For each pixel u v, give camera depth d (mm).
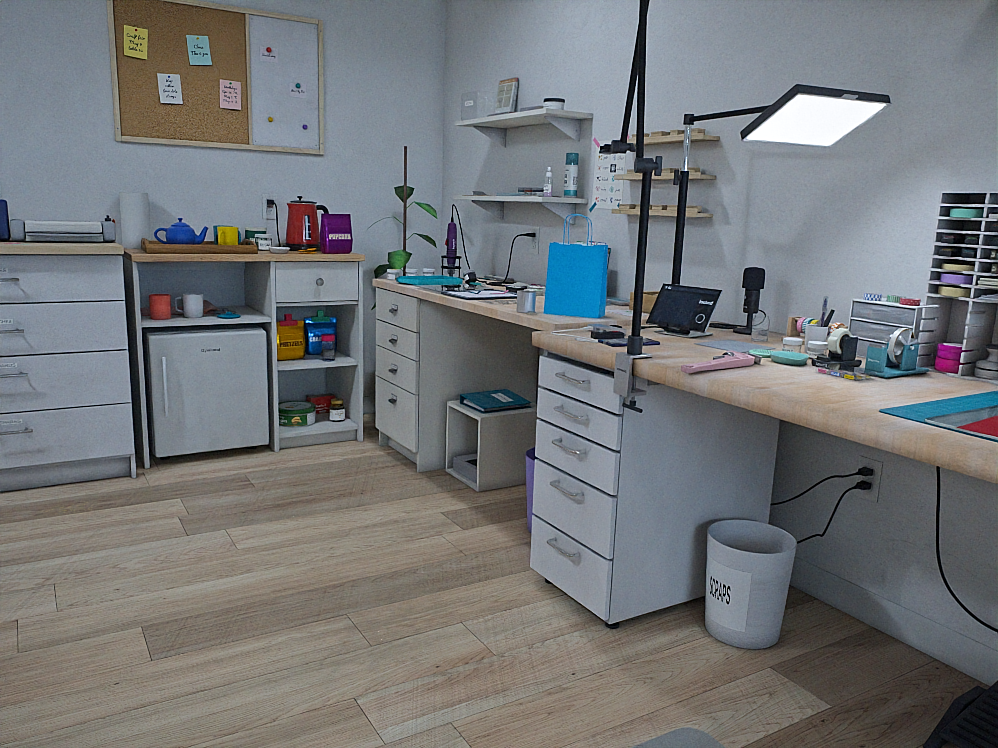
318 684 1835
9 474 2930
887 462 2120
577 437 2116
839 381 1698
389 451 3574
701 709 1794
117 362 2991
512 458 3159
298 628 2072
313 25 3670
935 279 1836
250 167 3660
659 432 2045
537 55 3346
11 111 3154
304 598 2228
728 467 2208
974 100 1858
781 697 1850
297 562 2447
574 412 2118
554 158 3299
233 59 3524
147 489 3006
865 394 1581
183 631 2036
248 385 3376
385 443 3660
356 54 3808
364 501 2966
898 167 2030
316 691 1809
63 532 2601
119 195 3334
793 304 2338
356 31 3787
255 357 3367
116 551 2477
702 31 2556
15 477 2942
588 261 2472
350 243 3544
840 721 1769
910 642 2095
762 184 2400
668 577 2170
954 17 1882
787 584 2042
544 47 3298
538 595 2294
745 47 2414
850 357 1862
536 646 2027
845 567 2256
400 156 4022
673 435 2073
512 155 3571
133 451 3082
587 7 3040
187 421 3275
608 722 1736
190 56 3433
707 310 2208
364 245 4017
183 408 3257
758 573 1992
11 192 3206
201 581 2304
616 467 1994
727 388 1625
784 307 2366
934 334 1878
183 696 1774
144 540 2563
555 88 3255
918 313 1876
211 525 2699
